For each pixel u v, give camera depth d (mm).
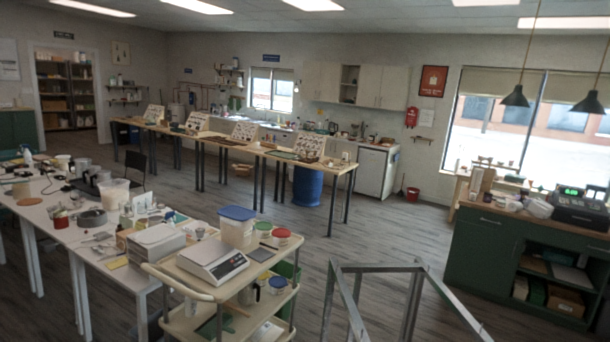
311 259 3416
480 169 3105
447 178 5332
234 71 7268
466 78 4975
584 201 2628
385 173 5224
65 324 2298
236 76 7265
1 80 5645
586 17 3274
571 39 4220
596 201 2619
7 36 5652
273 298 1992
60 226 2139
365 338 1275
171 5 4707
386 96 5275
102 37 6960
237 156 6853
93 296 2595
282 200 4859
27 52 5931
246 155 6715
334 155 5645
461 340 2482
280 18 4958
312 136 4419
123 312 2457
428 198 5538
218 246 1719
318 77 5848
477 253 2924
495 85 4796
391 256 3623
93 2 5037
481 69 4829
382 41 5469
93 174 2771
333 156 5659
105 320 2365
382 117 5699
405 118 5506
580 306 2659
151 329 2065
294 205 4829
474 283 2986
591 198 2681
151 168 5632
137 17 6218
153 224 2142
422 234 4246
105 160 6191
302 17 4718
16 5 5670
